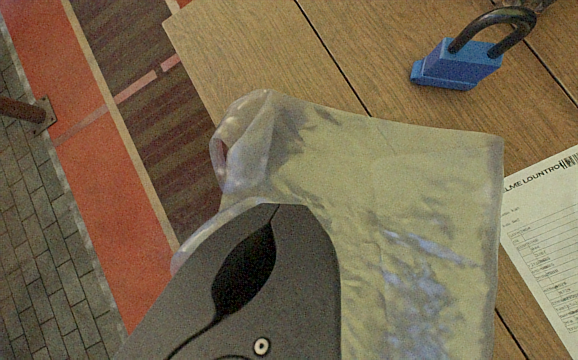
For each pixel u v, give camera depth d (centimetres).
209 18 30.9
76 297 120.7
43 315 123.9
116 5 127.7
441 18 25.5
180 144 114.8
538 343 22.0
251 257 11.5
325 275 8.3
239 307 11.0
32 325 124.9
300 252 9.5
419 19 25.9
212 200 109.8
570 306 21.7
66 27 133.6
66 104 130.1
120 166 120.8
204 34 30.9
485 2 24.7
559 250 22.2
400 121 25.6
